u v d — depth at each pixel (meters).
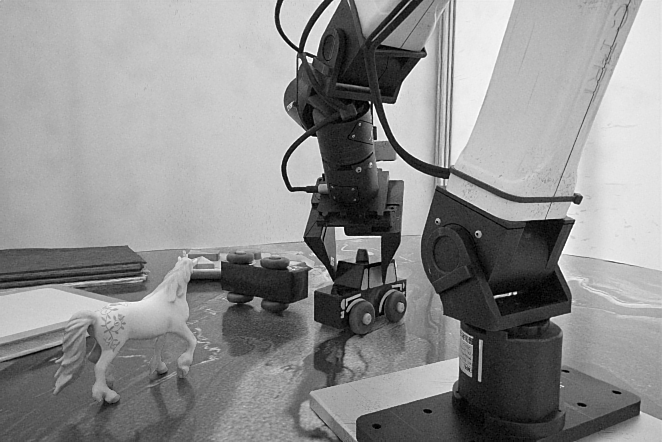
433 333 0.513
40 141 0.958
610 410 0.298
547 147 0.250
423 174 1.437
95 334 0.338
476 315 0.267
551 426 0.268
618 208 0.982
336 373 0.405
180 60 1.071
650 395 0.369
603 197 1.010
